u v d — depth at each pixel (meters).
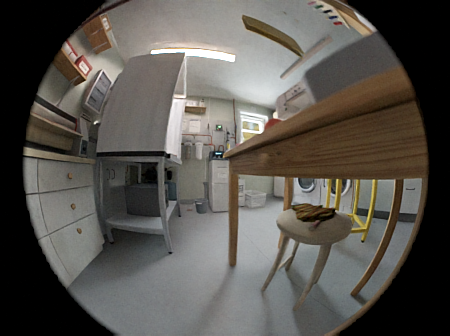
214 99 2.272
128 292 0.168
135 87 0.588
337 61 0.065
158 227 0.641
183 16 0.436
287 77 1.469
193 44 0.907
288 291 0.279
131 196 0.752
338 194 0.568
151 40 0.646
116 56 0.561
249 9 0.385
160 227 0.647
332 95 0.091
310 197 1.569
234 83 1.825
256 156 0.354
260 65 1.313
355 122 0.080
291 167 0.214
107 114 0.517
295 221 0.335
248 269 0.519
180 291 0.311
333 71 0.081
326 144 0.134
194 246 0.774
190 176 2.065
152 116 0.633
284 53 0.972
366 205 0.612
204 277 0.448
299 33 0.547
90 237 0.262
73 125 0.251
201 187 2.110
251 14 0.453
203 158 2.150
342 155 0.107
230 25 0.640
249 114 2.559
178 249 0.701
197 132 2.125
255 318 0.160
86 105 0.436
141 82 0.599
